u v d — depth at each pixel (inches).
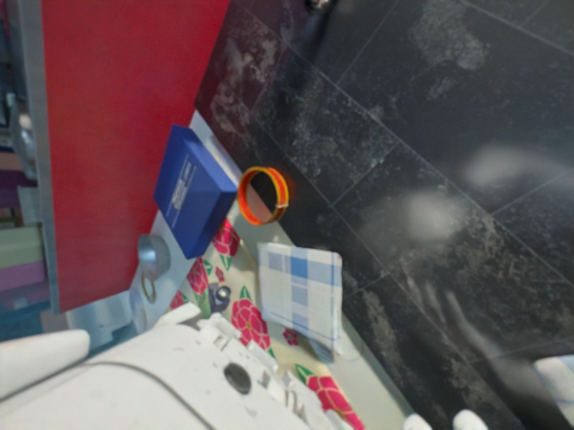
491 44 4.25
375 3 5.42
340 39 6.06
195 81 10.96
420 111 5.11
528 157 4.13
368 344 6.65
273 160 8.16
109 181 12.59
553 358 4.24
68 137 9.64
